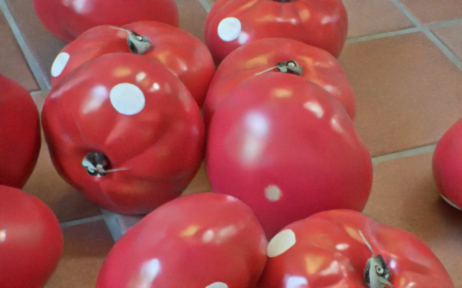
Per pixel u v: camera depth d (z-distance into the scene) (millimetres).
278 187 661
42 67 866
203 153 694
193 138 676
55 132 686
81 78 669
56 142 691
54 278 681
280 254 602
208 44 833
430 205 757
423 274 608
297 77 673
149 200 697
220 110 680
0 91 667
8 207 615
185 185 703
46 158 775
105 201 711
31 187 749
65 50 772
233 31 809
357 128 823
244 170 665
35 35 902
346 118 669
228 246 568
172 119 666
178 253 559
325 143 654
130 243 576
